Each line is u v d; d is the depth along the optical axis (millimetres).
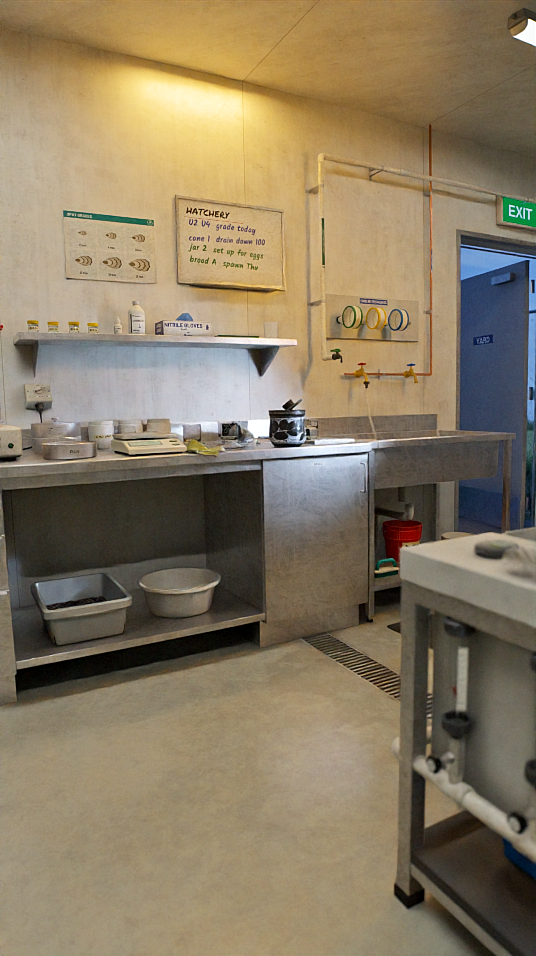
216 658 2567
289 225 3215
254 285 3070
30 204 2615
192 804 1615
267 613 2590
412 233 3602
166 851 1438
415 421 3720
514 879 1144
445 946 1152
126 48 2686
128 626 2462
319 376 3389
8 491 2686
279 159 3152
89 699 2218
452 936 1175
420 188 3601
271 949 1160
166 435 2437
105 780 1726
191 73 2889
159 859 1412
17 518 2715
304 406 3361
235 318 3121
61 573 2828
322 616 2812
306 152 3222
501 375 4807
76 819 1556
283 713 2095
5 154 2547
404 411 3695
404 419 3678
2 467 2019
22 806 1608
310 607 2691
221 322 3087
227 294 3088
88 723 2047
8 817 1563
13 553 2720
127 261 2831
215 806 1605
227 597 2811
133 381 2905
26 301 2647
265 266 3157
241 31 2585
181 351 3002
